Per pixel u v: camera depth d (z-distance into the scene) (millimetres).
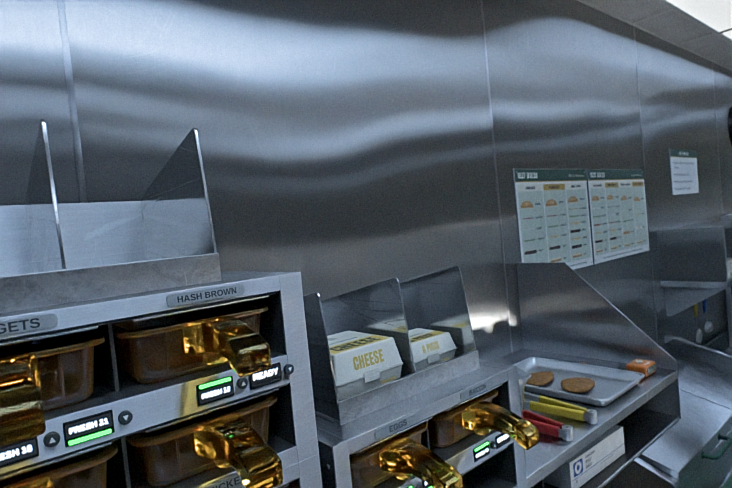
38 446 395
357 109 1264
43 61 829
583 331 1526
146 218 729
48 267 525
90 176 869
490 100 1627
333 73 1219
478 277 1559
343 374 670
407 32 1390
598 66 2141
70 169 849
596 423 1052
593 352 1507
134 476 511
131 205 737
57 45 843
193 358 518
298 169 1144
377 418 652
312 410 562
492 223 1615
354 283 1239
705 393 1885
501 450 791
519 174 1716
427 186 1422
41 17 829
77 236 691
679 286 2434
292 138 1137
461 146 1526
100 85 884
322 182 1187
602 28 2178
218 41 1029
